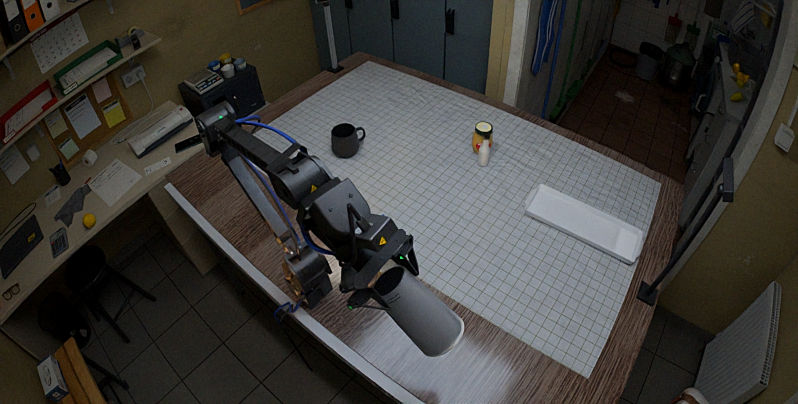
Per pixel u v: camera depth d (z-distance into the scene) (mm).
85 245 1873
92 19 1476
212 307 1962
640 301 922
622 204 1170
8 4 887
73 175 1651
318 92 1723
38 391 1069
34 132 1435
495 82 1666
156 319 1900
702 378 1249
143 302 1975
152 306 1958
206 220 1237
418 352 900
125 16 1622
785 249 990
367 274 543
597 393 767
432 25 2030
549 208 1174
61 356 1252
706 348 1389
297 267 877
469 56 2001
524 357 864
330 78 1805
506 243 1106
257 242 1161
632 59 3667
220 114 838
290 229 907
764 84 890
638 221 1115
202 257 1999
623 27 3708
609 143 2707
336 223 507
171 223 1747
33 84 1339
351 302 560
